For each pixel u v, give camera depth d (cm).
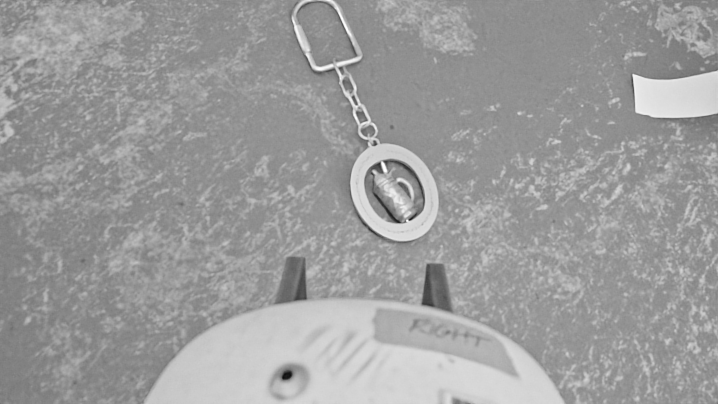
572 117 19.7
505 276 17.3
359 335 6.4
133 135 17.2
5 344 14.6
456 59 19.9
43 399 14.3
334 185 17.5
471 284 17.0
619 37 21.4
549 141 19.3
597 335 17.0
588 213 18.5
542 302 17.1
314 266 16.5
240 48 18.8
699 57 21.6
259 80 18.5
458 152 18.6
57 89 17.4
